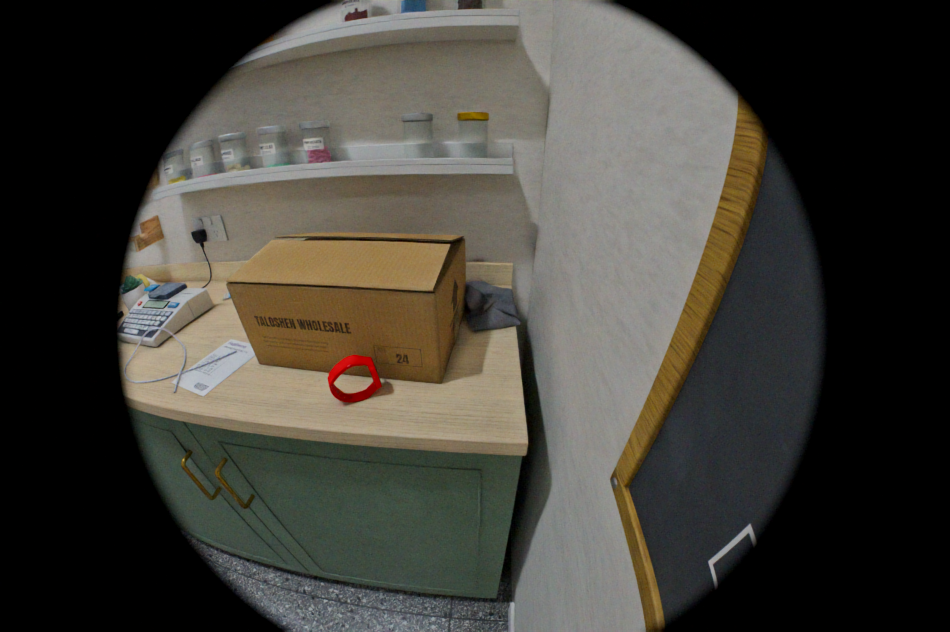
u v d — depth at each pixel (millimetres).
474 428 425
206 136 665
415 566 731
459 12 458
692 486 130
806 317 77
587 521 308
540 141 656
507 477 481
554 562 428
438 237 560
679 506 138
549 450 523
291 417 436
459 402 466
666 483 152
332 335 474
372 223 778
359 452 471
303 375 516
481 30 495
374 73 598
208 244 829
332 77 602
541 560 521
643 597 147
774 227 90
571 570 343
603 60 283
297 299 447
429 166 605
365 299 431
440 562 702
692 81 145
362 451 469
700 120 145
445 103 626
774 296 92
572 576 336
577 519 342
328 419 435
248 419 429
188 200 758
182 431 498
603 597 241
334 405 459
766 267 95
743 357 106
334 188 735
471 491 510
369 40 522
